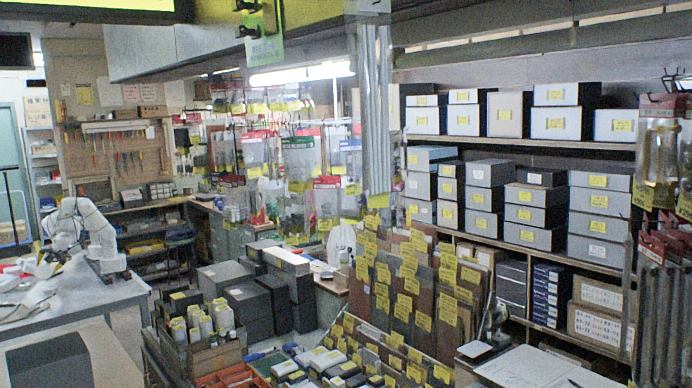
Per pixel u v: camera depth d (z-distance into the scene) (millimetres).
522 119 2090
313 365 1827
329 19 988
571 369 1457
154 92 5272
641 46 1963
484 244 2460
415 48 2526
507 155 2549
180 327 1988
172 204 5078
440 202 2553
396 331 1909
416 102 2593
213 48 1498
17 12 1320
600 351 1939
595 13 703
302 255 2672
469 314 1629
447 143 2874
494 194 2283
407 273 1865
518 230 2192
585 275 2047
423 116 2564
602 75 2102
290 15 1112
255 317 2207
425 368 1709
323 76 1292
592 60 2127
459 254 2483
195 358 1887
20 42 3896
